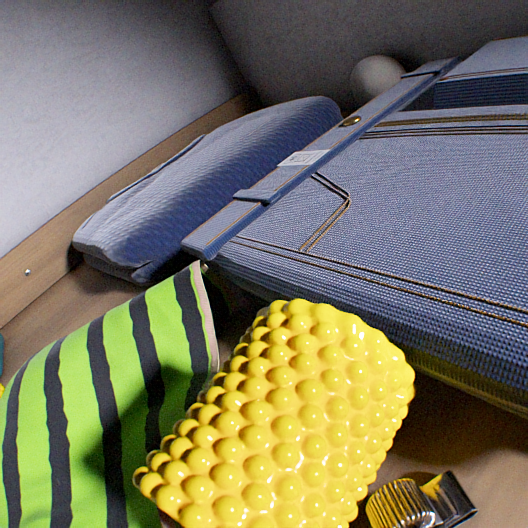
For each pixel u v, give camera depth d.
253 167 0.352
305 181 0.256
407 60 0.412
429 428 0.131
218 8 0.557
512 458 0.106
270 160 0.360
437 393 0.141
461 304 0.117
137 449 0.179
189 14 0.558
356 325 0.112
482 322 0.107
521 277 0.113
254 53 0.575
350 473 0.096
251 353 0.115
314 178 0.254
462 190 0.167
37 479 0.167
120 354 0.214
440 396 0.139
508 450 0.109
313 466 0.089
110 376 0.211
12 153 0.447
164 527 0.118
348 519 0.098
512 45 0.263
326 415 0.098
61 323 0.367
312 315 0.116
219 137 0.454
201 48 0.581
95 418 0.200
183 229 0.317
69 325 0.354
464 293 0.118
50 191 0.485
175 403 0.188
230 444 0.091
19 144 0.450
